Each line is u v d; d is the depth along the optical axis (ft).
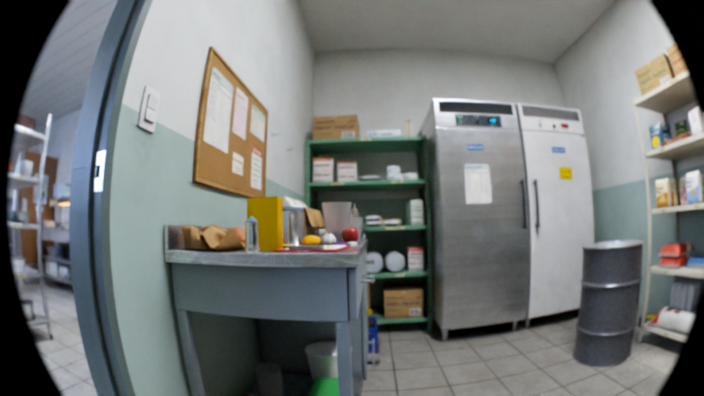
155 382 2.045
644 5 4.352
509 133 7.814
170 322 2.516
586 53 8.133
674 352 3.265
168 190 2.696
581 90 9.004
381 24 9.260
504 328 8.082
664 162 5.226
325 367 4.021
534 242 7.561
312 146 9.467
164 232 2.577
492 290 7.517
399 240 10.287
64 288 9.850
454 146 7.845
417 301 8.779
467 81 10.622
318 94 10.789
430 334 8.409
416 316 8.746
